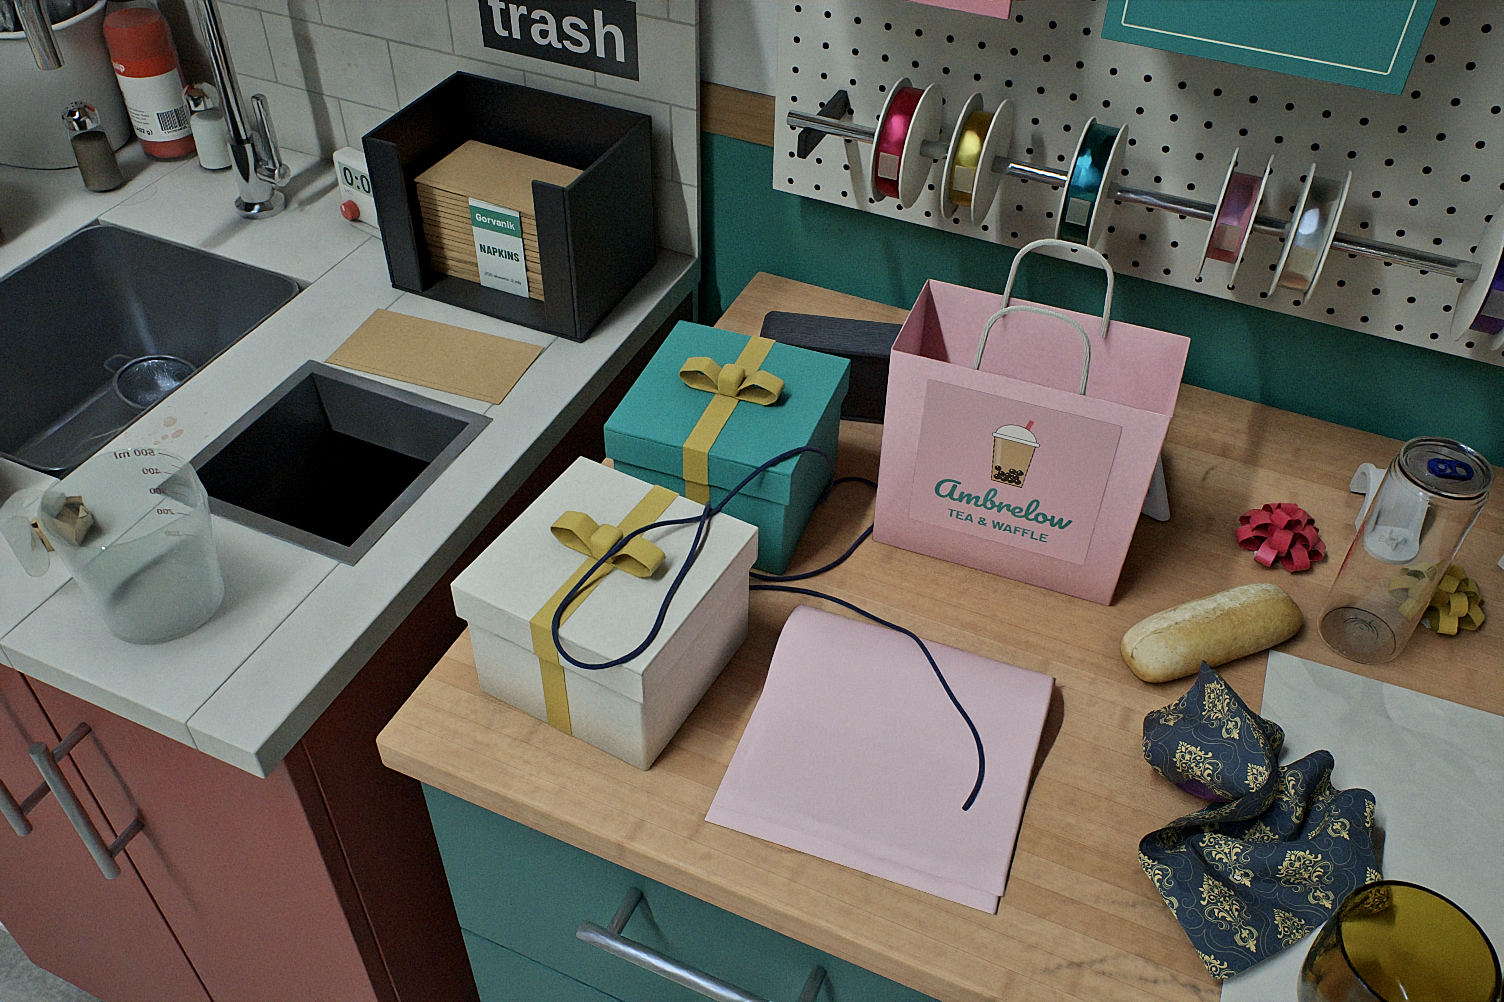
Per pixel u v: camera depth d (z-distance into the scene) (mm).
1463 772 807
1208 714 768
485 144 1178
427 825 1060
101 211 1260
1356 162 905
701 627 780
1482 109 851
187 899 1117
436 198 1128
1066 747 815
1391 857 762
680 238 1216
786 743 810
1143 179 977
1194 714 778
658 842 759
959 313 897
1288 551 943
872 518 965
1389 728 831
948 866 749
